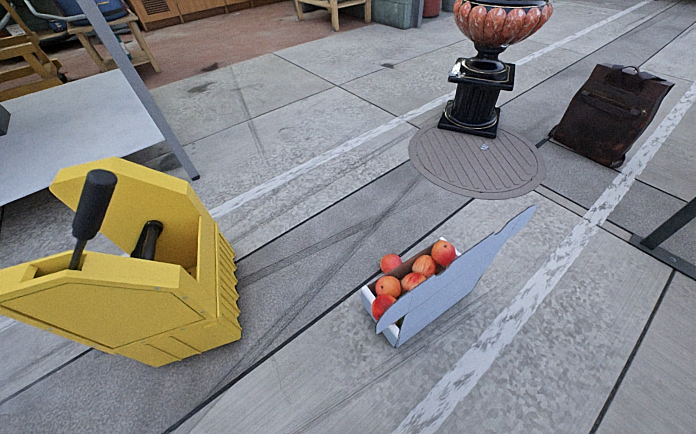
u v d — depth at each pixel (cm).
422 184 121.1
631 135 111.3
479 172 124.3
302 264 96.3
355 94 182.4
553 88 179.4
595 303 82.3
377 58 225.6
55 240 107.8
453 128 146.2
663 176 118.9
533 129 147.2
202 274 66.8
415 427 64.3
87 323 51.6
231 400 69.4
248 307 86.3
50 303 44.7
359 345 77.6
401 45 245.7
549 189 116.0
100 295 47.5
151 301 53.6
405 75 200.2
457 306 84.0
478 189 117.3
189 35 303.8
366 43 253.0
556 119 153.3
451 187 118.8
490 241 56.7
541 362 72.4
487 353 74.5
